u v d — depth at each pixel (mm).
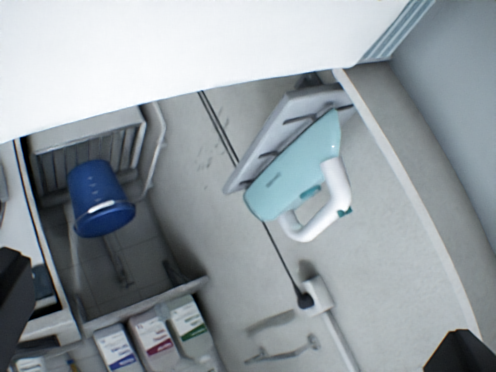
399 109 562
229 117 1097
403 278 713
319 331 1008
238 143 1095
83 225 1705
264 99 937
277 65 437
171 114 1438
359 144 725
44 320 1024
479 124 491
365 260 794
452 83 512
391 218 705
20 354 1010
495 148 477
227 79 415
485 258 503
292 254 1020
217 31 341
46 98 306
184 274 1836
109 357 1431
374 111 539
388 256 735
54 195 1751
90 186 1591
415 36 540
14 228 1132
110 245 1828
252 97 976
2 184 1145
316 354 1051
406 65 574
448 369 60
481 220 527
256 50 395
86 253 1772
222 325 1610
